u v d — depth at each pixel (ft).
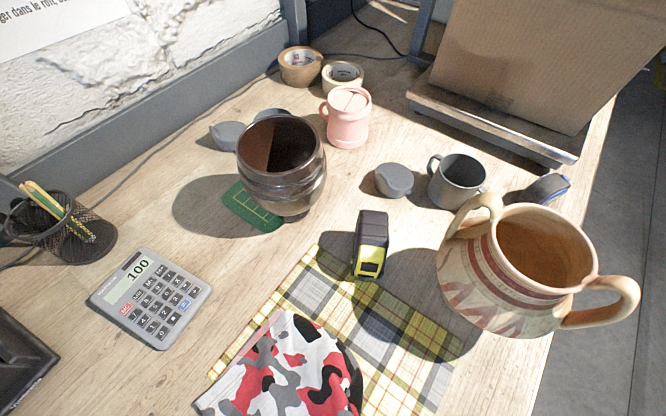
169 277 1.337
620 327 4.049
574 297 4.280
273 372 1.129
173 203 1.639
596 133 1.988
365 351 1.217
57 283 1.377
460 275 1.000
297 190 1.163
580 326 0.887
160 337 1.202
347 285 1.374
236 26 1.994
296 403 1.067
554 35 1.391
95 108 1.549
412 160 1.836
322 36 2.707
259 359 1.178
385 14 2.968
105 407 1.108
